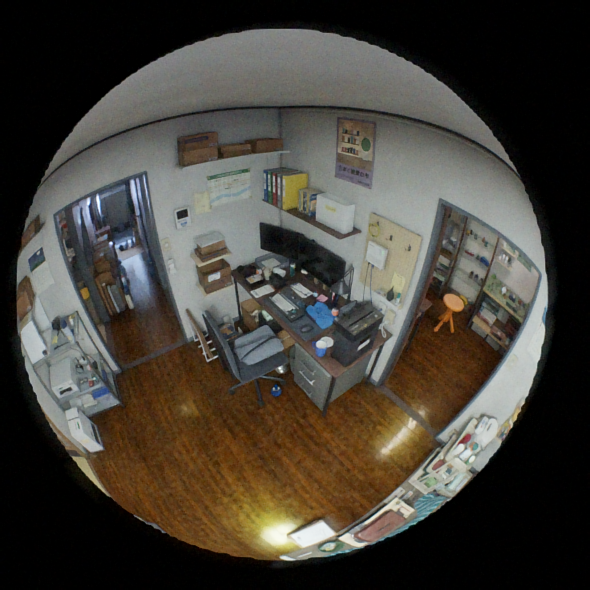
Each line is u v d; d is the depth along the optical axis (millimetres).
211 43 132
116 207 5561
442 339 2870
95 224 4391
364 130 1493
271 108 2000
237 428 2120
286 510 1491
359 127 1511
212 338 2021
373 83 395
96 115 292
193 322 2460
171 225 2122
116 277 3238
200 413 2219
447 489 1243
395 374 2536
